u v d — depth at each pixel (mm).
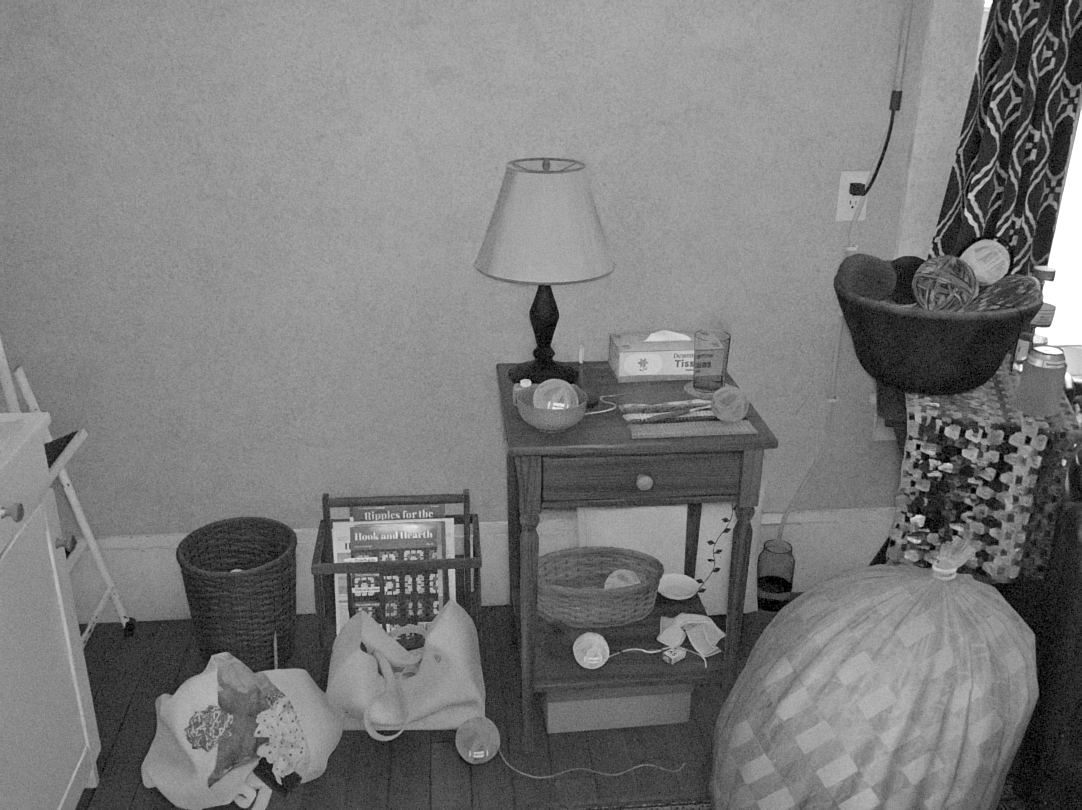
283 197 2290
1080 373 2727
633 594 2305
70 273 2307
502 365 2296
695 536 2467
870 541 2750
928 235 2445
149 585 2595
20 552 1699
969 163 2337
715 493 2000
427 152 2283
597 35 2225
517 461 2091
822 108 2329
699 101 2298
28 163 2212
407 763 2171
